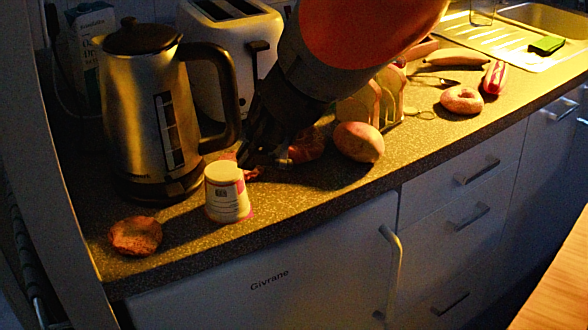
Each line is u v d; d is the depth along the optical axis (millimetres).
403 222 889
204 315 606
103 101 616
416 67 1178
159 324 557
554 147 1266
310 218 687
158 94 613
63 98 901
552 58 1260
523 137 1115
